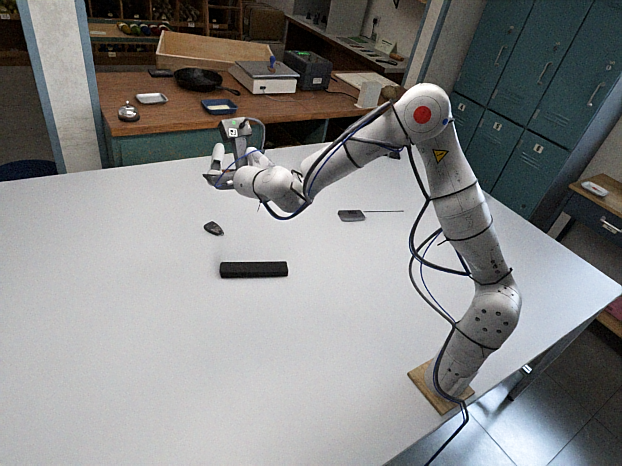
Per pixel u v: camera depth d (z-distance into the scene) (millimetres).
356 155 714
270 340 991
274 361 946
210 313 1021
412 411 910
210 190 1450
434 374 925
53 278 1014
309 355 978
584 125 2073
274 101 2022
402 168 1884
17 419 743
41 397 782
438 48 2442
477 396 973
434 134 660
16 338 868
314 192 788
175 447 758
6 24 3959
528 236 1613
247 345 967
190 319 995
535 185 2363
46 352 857
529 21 2176
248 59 2998
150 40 2924
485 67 2449
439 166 726
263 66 2092
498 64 2375
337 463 791
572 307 1310
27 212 1184
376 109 645
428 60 2457
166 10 4421
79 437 740
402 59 3225
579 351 2293
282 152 1785
